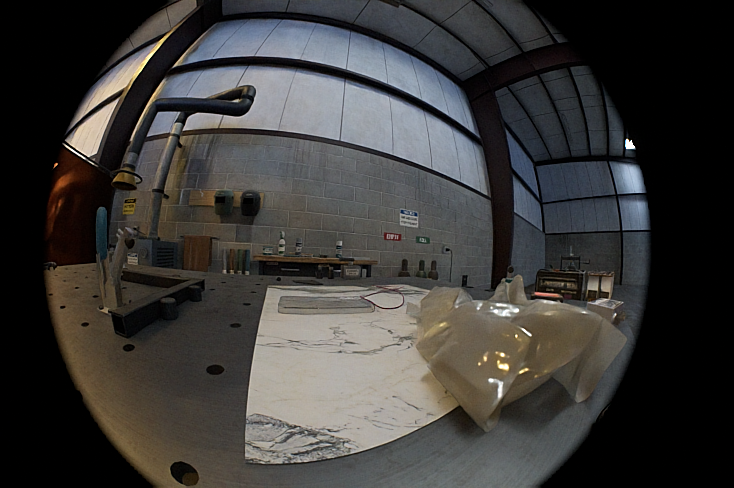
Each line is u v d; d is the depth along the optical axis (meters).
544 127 3.713
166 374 0.074
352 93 2.616
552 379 0.061
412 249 2.753
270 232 2.066
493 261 3.686
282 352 0.157
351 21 2.368
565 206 5.052
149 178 1.423
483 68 2.855
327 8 1.870
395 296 0.438
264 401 0.087
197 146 1.681
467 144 3.703
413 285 0.623
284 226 2.123
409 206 2.742
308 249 2.222
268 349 0.158
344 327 0.236
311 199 2.232
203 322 0.186
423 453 0.050
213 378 0.095
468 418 0.068
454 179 3.164
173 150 1.363
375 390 0.110
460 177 3.490
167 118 1.517
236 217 1.923
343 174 2.375
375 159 2.546
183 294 0.234
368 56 2.753
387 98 2.860
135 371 0.054
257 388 0.098
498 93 3.602
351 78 2.627
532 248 5.175
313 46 2.318
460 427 0.062
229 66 1.822
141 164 1.331
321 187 2.275
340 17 2.221
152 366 0.072
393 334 0.215
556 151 4.541
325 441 0.063
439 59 3.248
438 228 2.961
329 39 2.423
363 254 2.469
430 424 0.072
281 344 0.172
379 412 0.087
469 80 3.553
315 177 2.248
